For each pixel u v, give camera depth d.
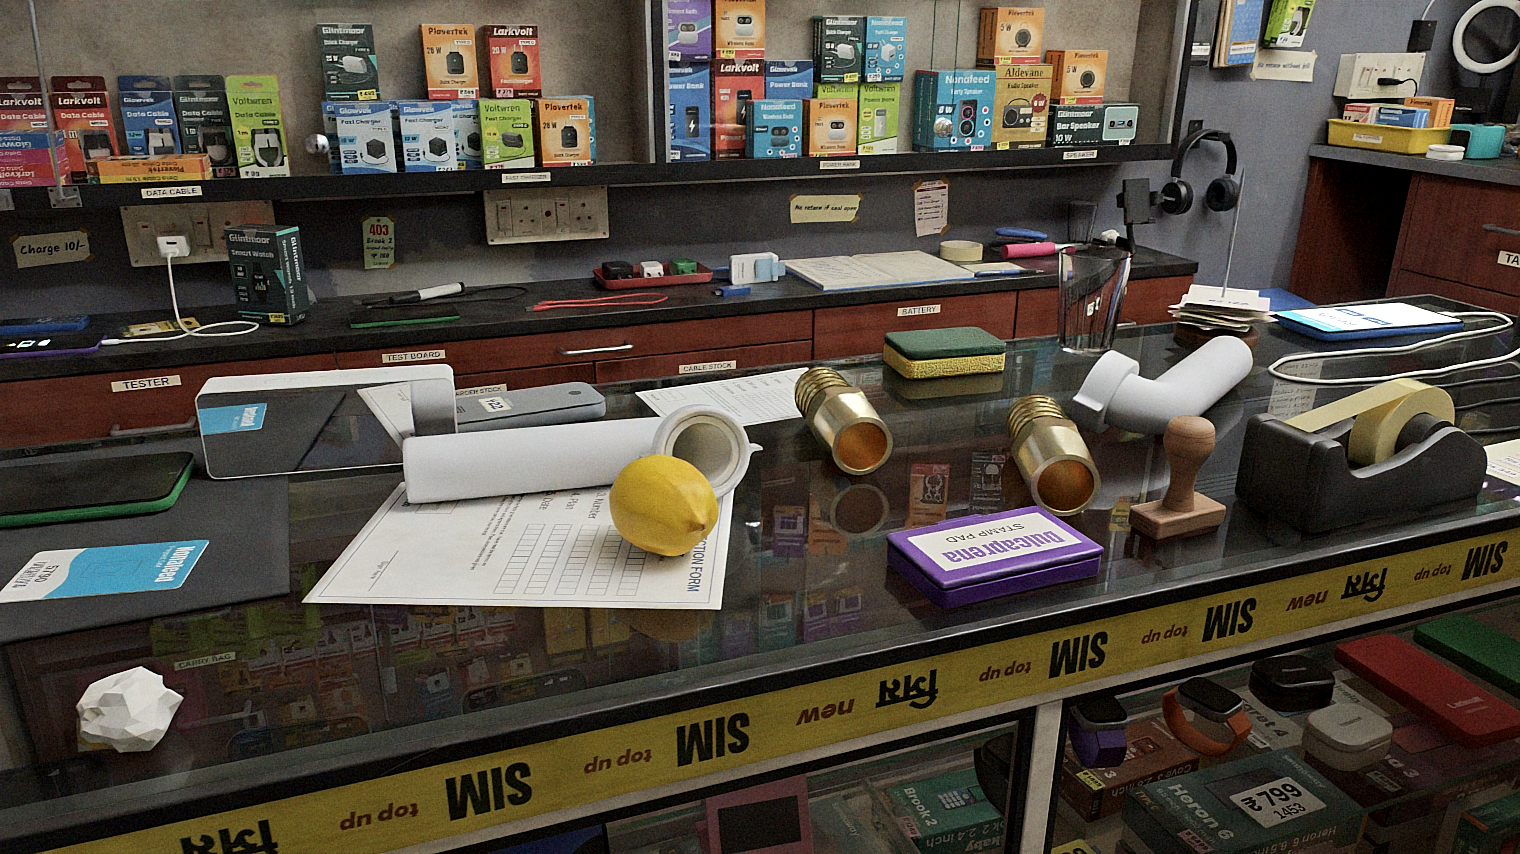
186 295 1.698
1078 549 0.557
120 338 1.535
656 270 1.881
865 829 0.949
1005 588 0.540
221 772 0.413
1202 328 0.962
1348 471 0.605
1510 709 0.742
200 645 0.495
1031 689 0.549
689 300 1.772
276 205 1.701
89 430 1.486
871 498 0.654
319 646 0.496
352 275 1.778
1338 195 2.476
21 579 0.544
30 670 0.475
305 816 0.425
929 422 0.779
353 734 0.435
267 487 0.654
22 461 0.689
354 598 0.536
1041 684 0.551
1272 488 0.628
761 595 0.543
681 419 0.628
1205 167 2.338
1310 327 0.994
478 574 0.560
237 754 0.423
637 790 0.480
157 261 1.626
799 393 0.757
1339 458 0.597
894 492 0.663
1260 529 0.619
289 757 0.421
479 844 0.462
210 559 0.567
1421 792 0.737
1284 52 2.308
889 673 0.510
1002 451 0.728
